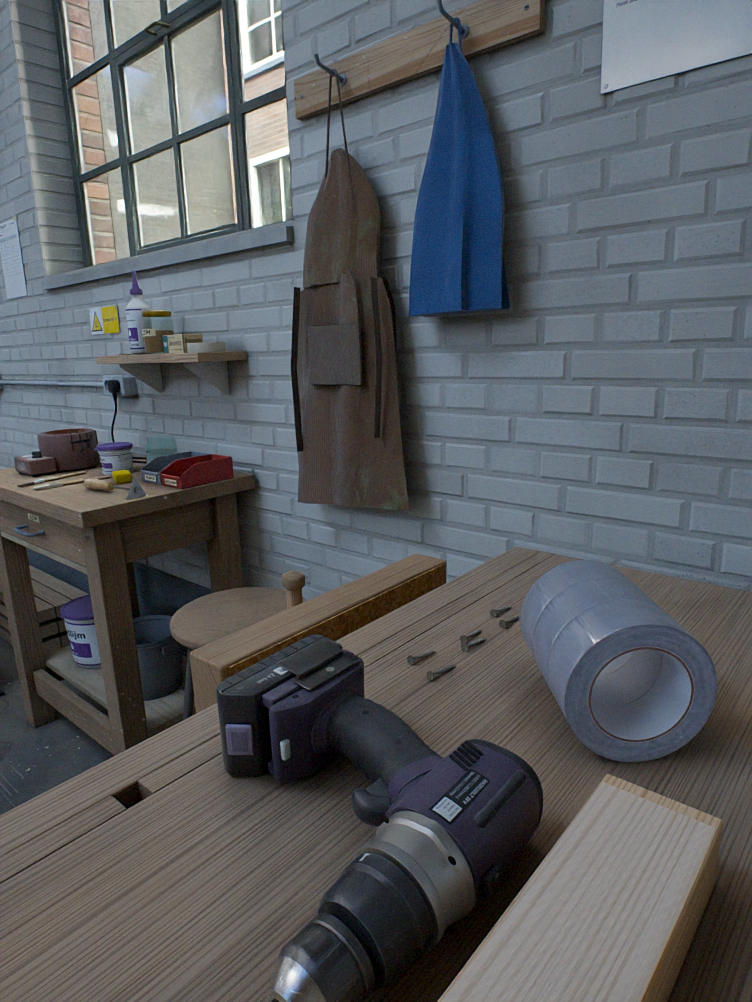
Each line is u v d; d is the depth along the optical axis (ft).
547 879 1.083
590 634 1.570
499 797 1.224
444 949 1.124
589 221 3.505
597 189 3.450
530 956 0.945
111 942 1.155
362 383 4.502
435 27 3.800
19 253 8.248
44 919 1.206
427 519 4.696
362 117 4.355
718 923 1.151
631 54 3.191
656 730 1.606
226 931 1.173
